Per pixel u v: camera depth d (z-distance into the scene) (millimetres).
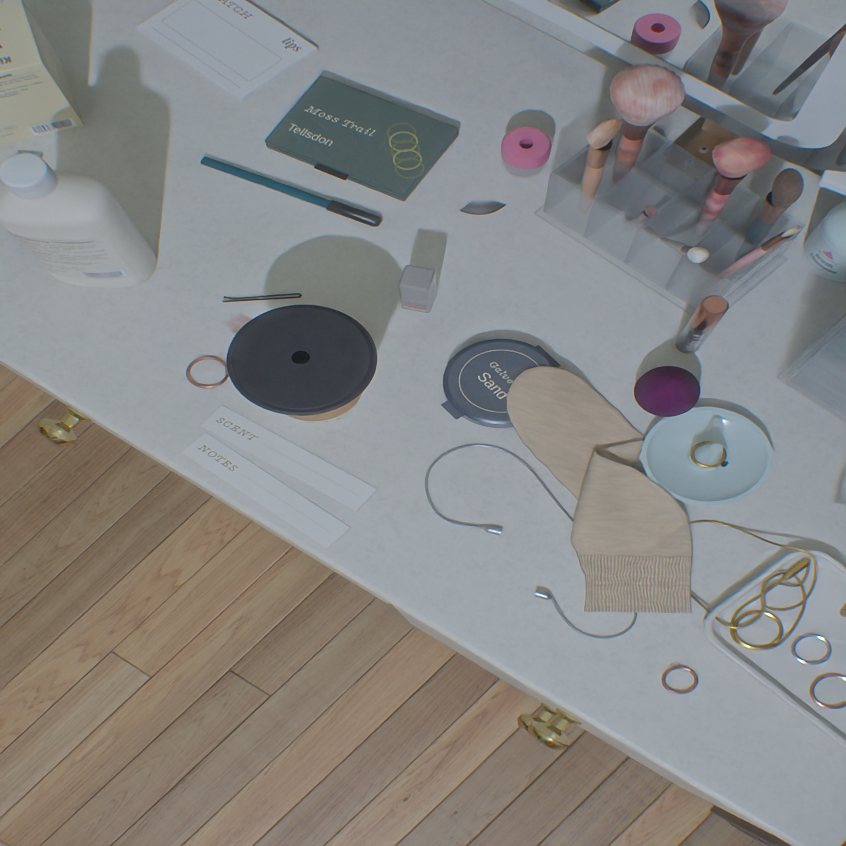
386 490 972
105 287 1006
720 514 964
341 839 1629
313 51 1049
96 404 990
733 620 938
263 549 1714
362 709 1666
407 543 963
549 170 1028
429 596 954
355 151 1019
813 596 943
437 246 1015
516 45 1053
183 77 1051
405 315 1002
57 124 1029
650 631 945
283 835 1631
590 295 1004
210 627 1693
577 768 1644
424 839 1627
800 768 921
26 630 1695
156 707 1670
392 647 1684
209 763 1653
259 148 1036
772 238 887
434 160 1019
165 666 1682
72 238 890
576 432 976
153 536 1721
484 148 1033
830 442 975
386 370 993
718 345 993
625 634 945
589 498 955
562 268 1009
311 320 885
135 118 1044
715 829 1624
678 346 984
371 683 1673
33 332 1004
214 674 1679
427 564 959
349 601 1697
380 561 960
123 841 1632
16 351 1001
